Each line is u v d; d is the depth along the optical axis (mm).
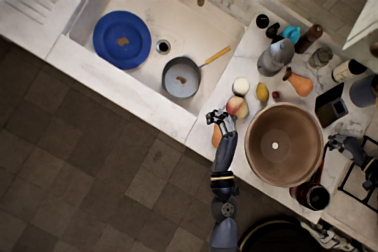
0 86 1910
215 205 746
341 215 1272
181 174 2023
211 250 740
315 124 1094
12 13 1102
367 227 1283
